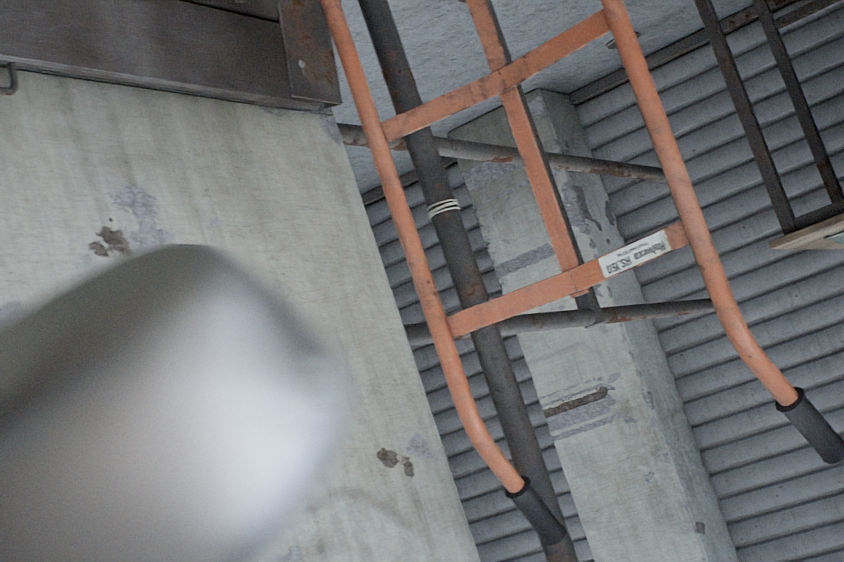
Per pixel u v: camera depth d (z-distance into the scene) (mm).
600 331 3922
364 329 2114
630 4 3542
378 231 4584
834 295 3795
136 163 1814
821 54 3786
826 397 3799
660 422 3849
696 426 4013
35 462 77
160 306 79
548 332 4010
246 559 82
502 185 4081
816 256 3805
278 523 83
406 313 4531
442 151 2661
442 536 2082
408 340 2299
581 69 3981
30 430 77
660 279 4062
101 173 1750
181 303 79
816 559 3827
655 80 4047
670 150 1590
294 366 82
